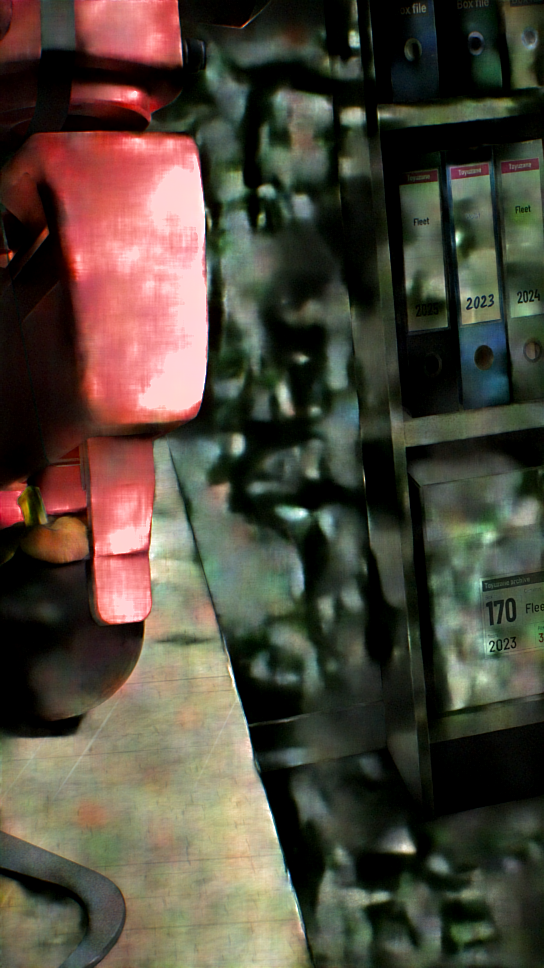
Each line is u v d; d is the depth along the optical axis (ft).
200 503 10.104
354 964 8.012
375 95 8.827
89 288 1.747
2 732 2.020
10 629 1.934
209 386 10.021
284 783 10.189
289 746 10.399
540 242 9.217
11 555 1.967
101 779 1.846
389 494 9.385
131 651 2.005
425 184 9.027
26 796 1.822
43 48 1.917
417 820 9.484
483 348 9.224
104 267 1.755
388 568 9.708
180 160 1.815
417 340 9.136
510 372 9.291
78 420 1.804
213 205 9.881
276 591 10.286
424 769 9.404
